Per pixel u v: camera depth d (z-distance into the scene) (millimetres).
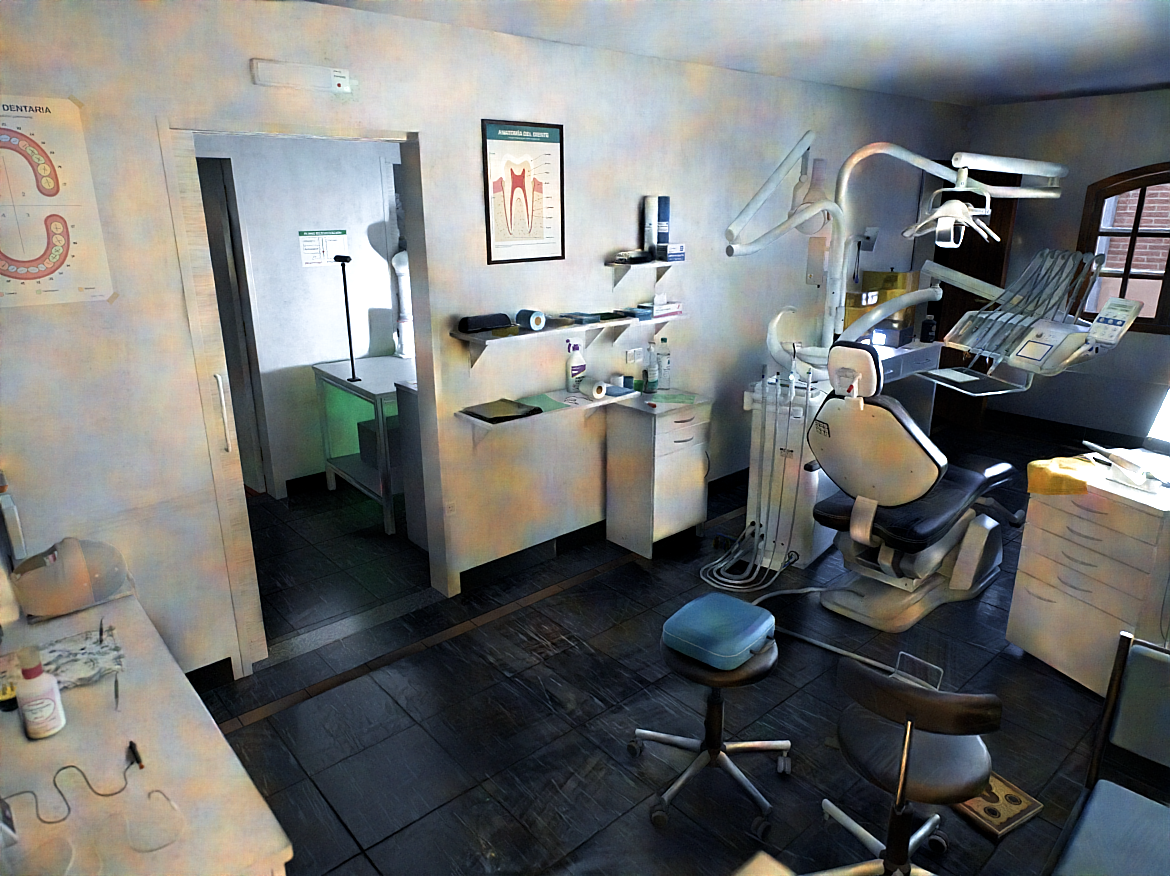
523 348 3605
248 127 2621
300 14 2658
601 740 2669
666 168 3966
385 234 4933
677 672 2248
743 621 2294
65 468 2488
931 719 1662
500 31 3152
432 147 3085
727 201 4335
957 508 3337
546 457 3849
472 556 3673
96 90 2331
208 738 1385
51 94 2263
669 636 2275
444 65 3044
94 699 1497
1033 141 5768
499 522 3738
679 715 2795
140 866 1123
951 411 6380
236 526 2950
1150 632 2750
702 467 4093
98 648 1665
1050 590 3001
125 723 1427
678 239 4139
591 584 3744
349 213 4749
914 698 1666
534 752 2616
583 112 3540
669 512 3990
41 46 2226
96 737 1391
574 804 2390
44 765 1325
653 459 3832
